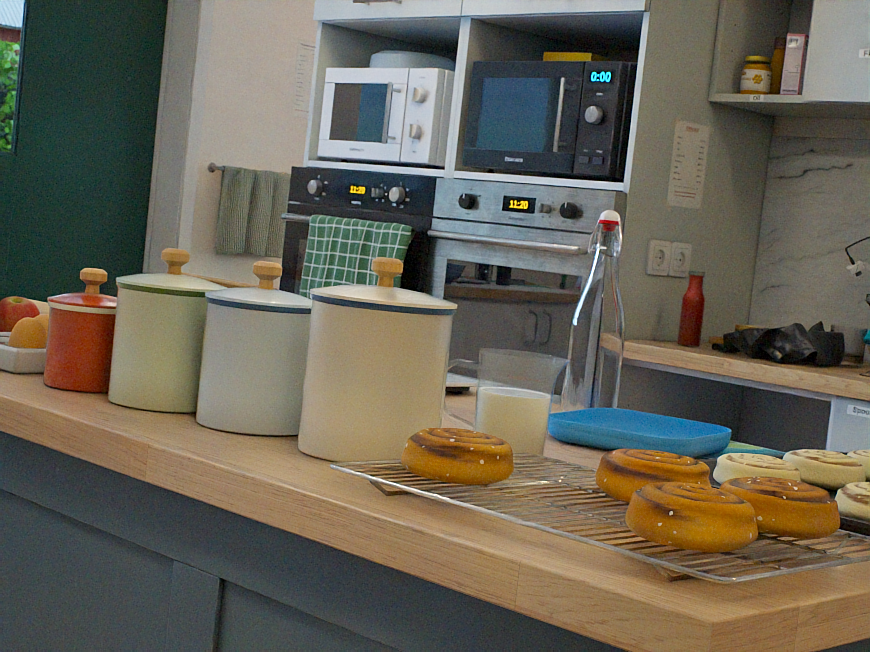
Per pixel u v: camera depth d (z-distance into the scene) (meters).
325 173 4.209
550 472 1.338
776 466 1.389
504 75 3.795
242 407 1.466
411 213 3.959
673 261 3.650
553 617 1.021
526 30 4.013
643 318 3.610
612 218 1.817
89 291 1.671
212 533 1.340
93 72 5.275
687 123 3.631
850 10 3.387
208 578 1.343
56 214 5.244
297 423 1.494
